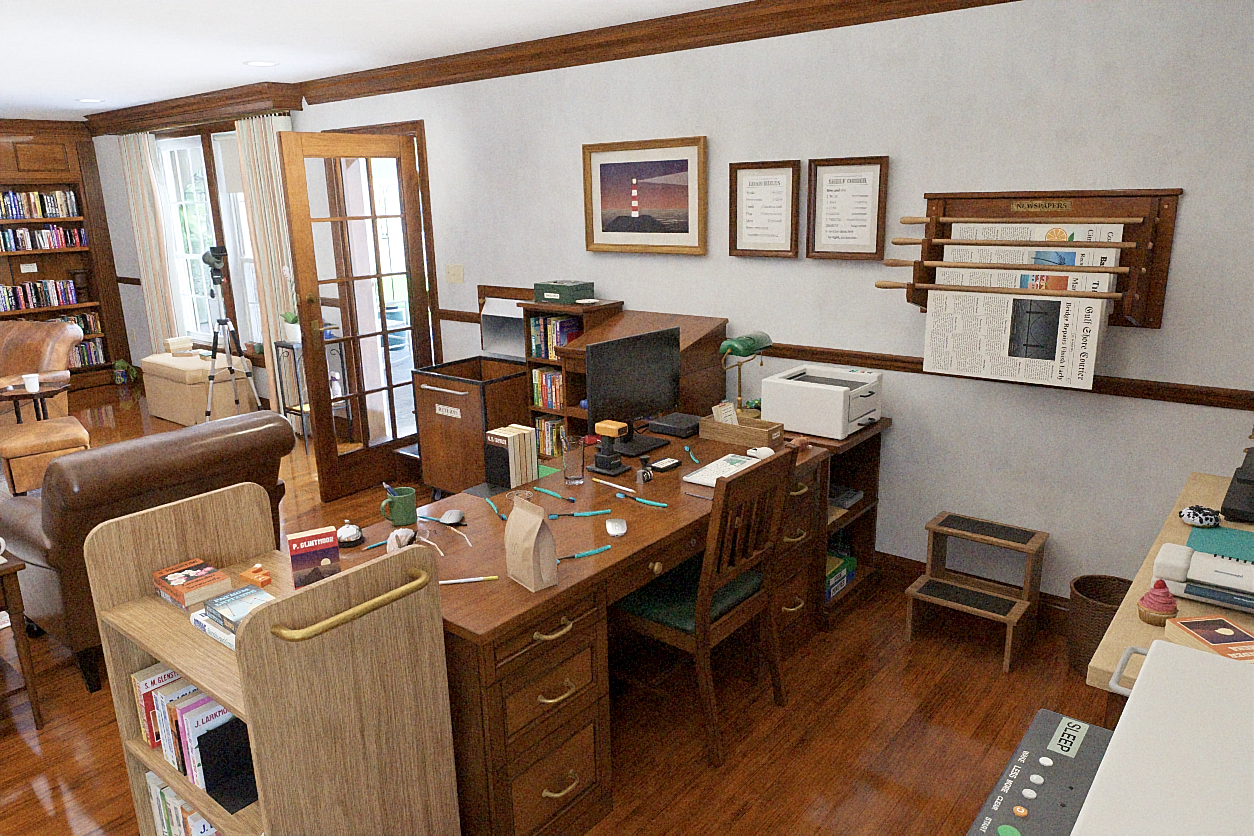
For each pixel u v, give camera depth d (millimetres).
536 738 2134
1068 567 3257
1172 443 2951
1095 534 3171
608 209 4261
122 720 2048
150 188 7133
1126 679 1433
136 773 2092
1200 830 958
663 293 4187
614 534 2412
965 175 3191
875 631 3376
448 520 2516
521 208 4670
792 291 3743
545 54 4276
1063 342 2864
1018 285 2978
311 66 4892
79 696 3081
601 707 2327
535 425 4562
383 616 1743
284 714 1598
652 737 2763
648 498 2708
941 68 3164
